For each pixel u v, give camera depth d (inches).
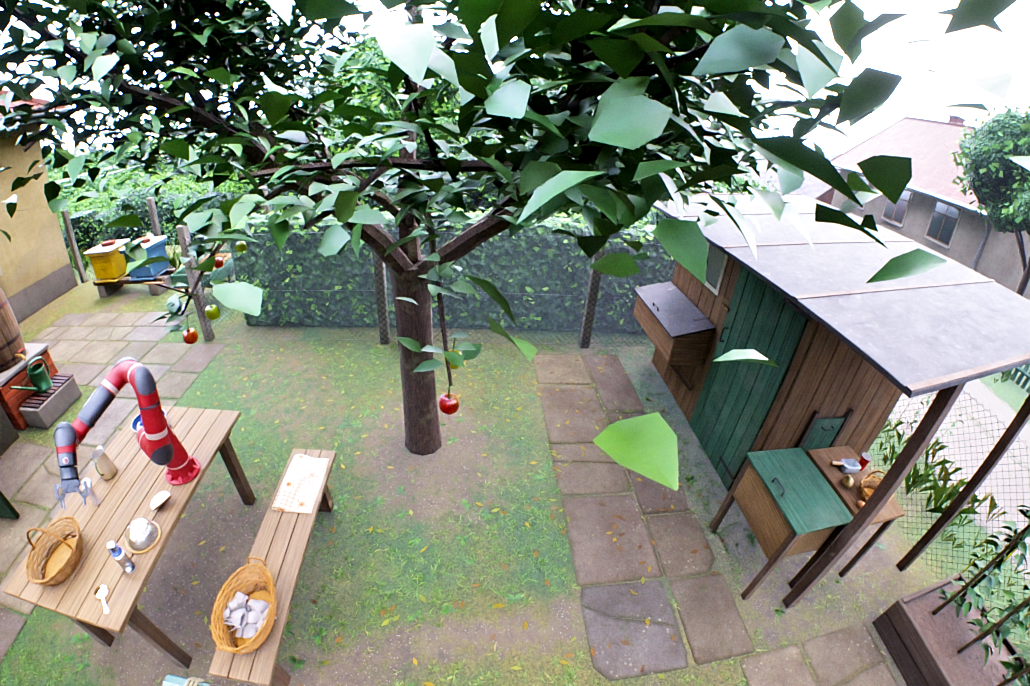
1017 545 55.33
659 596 91.58
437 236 58.55
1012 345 51.09
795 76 14.14
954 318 61.08
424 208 37.98
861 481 82.43
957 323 59.49
